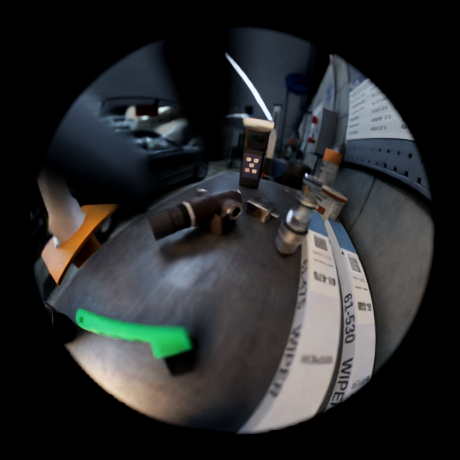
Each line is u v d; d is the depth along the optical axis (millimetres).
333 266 135
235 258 169
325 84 290
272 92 1432
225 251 177
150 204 1992
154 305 101
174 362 54
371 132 100
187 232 199
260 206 234
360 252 182
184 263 152
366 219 180
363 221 192
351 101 121
